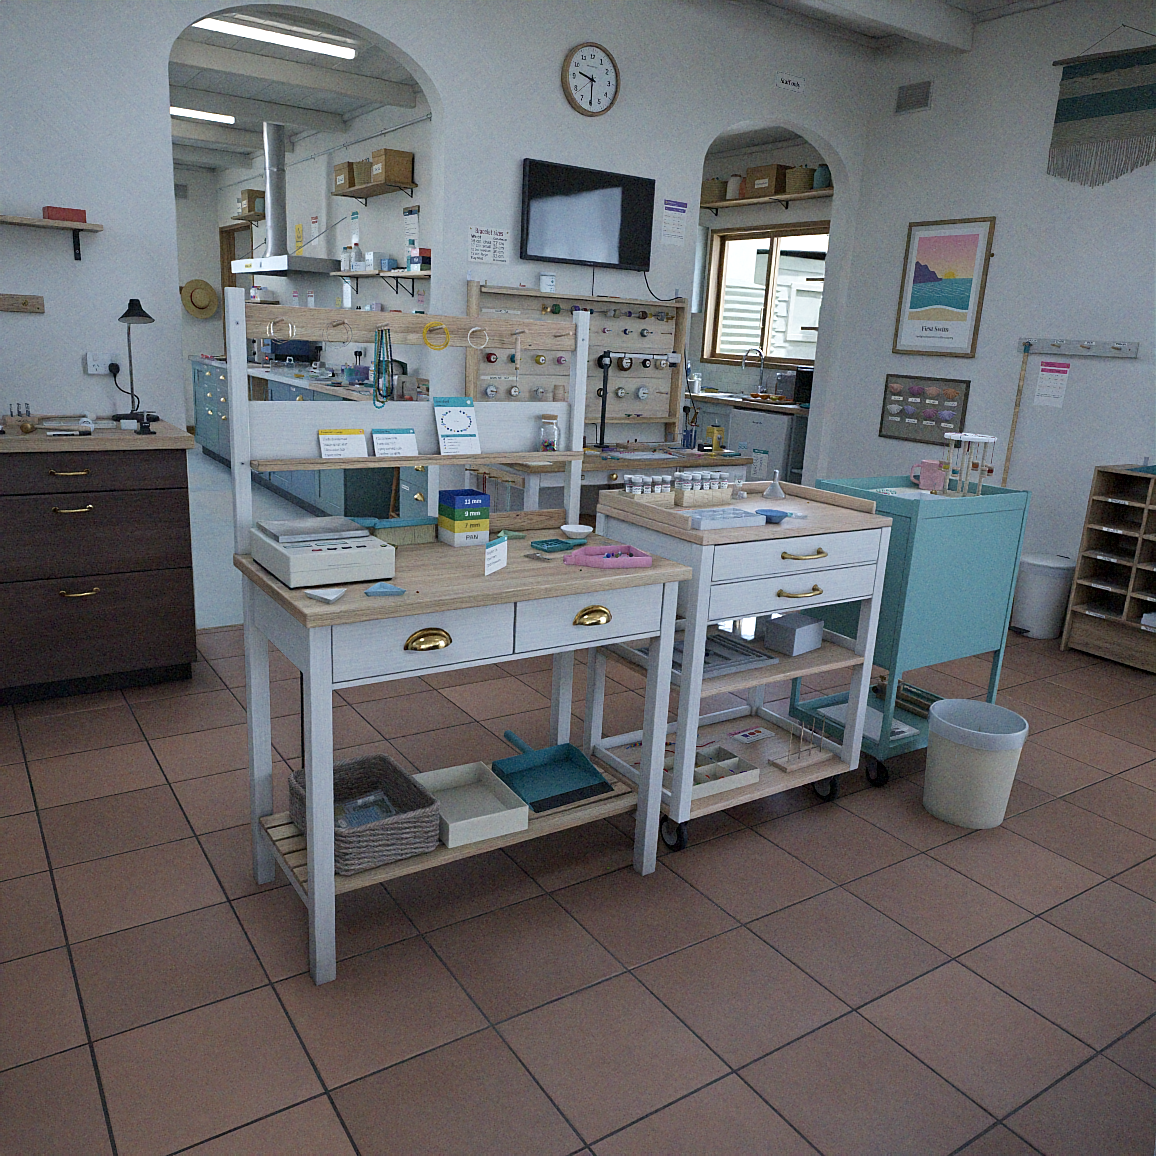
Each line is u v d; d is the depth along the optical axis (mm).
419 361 6161
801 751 2793
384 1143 1572
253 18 4657
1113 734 3455
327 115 6702
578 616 2076
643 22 4454
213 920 2122
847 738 2754
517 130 4236
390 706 3350
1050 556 4581
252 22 4713
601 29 4344
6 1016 1805
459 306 4283
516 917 2193
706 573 2255
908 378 5303
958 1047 1860
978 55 4796
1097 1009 1991
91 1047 1744
